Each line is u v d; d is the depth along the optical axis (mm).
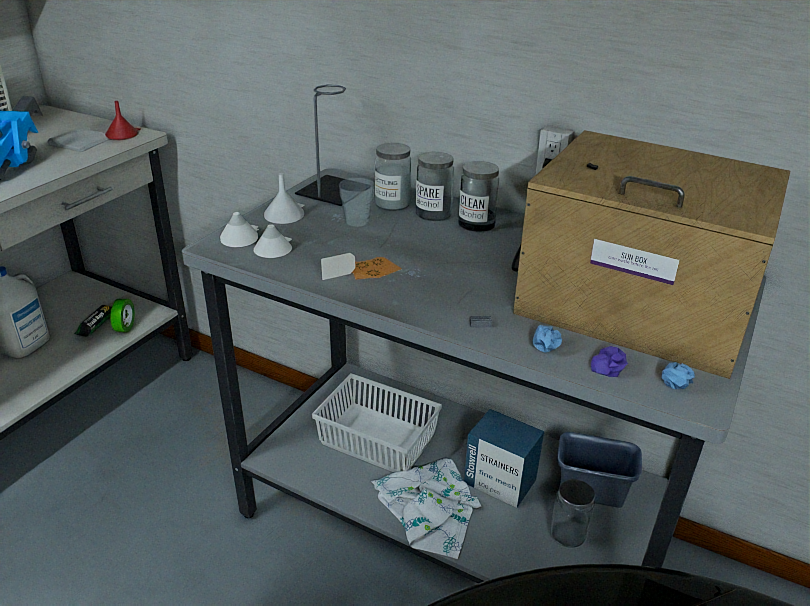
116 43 2276
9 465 2261
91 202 2143
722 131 1508
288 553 2007
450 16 1688
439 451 2030
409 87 1831
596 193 1244
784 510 1860
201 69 2149
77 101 2505
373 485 1915
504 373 1319
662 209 1194
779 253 1565
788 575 1937
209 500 2165
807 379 1665
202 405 2537
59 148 2179
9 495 2154
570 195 1253
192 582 1916
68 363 2335
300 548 2023
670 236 1198
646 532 1792
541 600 1048
